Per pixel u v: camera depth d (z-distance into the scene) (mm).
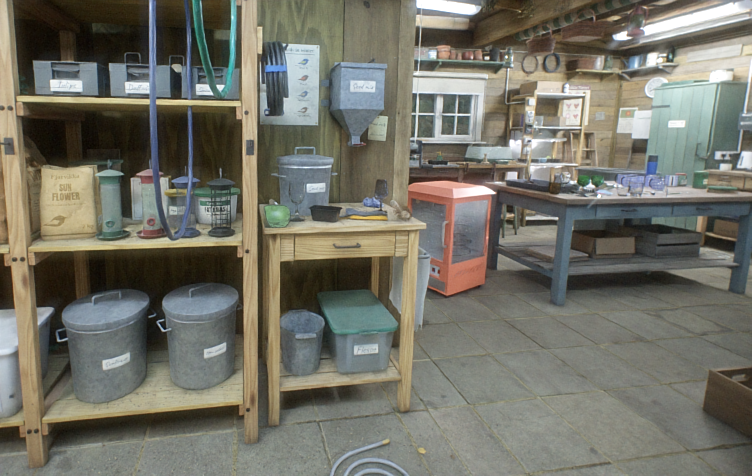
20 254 1261
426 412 1657
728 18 3886
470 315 2559
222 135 1869
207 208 1593
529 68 5322
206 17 1555
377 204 1872
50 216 1328
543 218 5127
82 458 1403
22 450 1435
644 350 2160
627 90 5481
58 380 1583
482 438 1517
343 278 2062
